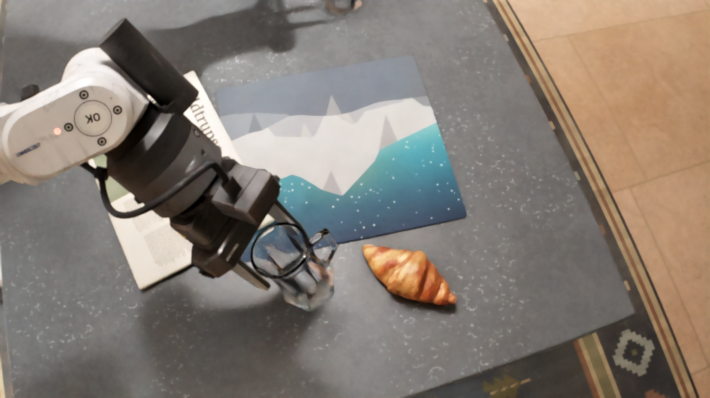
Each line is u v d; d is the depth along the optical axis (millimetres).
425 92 855
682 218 1617
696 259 1560
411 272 695
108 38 430
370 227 762
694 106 1797
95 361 679
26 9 934
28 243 745
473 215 774
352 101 846
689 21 1969
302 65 876
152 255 733
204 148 499
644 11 1978
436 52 891
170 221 537
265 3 931
